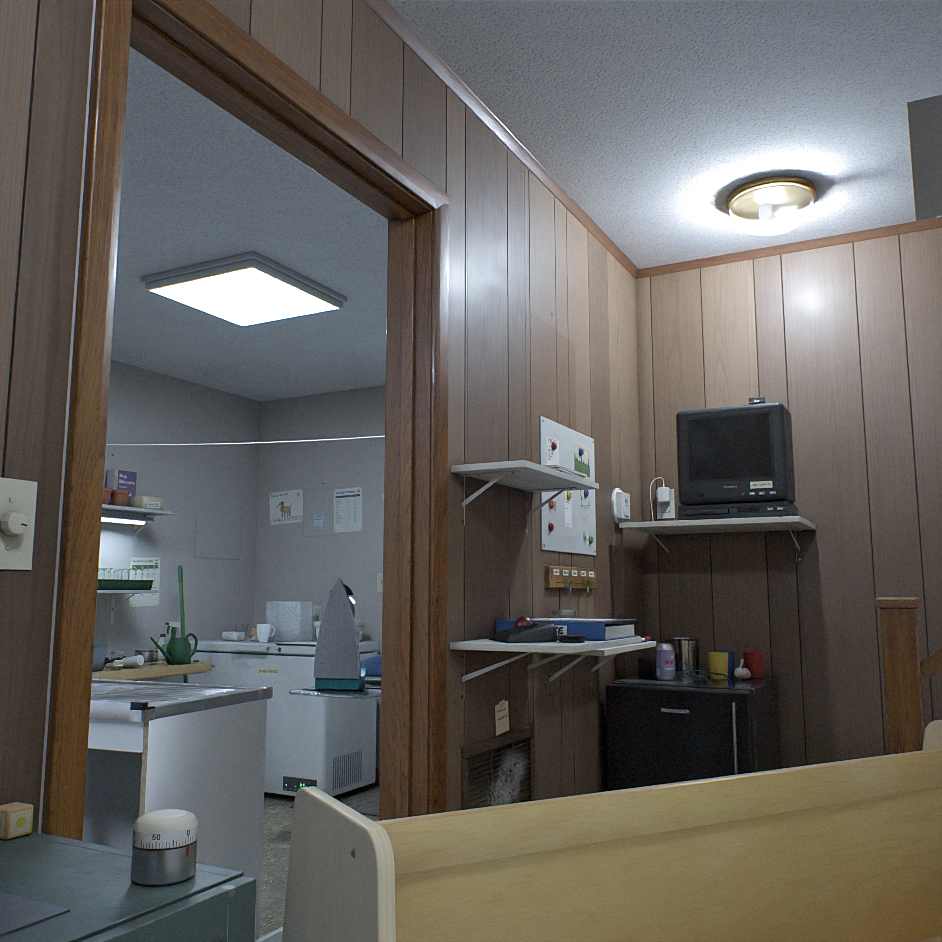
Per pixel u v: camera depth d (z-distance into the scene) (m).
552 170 2.756
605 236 3.250
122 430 5.026
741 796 1.117
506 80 2.273
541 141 2.579
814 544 3.175
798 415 3.256
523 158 2.639
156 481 5.221
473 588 2.198
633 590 3.331
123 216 3.095
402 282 2.140
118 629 4.913
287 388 5.691
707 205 3.004
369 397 5.657
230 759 2.271
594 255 3.183
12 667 1.103
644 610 3.433
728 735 2.723
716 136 2.550
